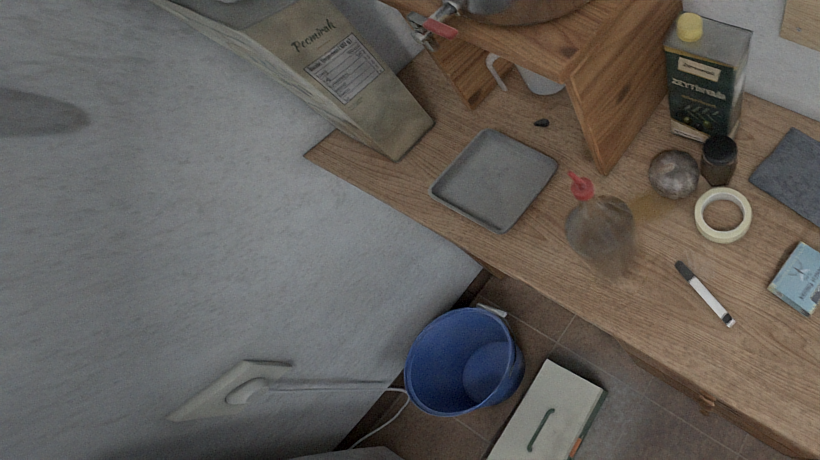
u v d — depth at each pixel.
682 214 0.859
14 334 0.836
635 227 0.849
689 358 0.744
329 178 0.999
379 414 1.487
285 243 0.987
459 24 0.671
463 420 1.487
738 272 0.807
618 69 0.760
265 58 0.716
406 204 0.879
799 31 0.778
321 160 0.926
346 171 0.914
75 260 0.818
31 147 0.746
